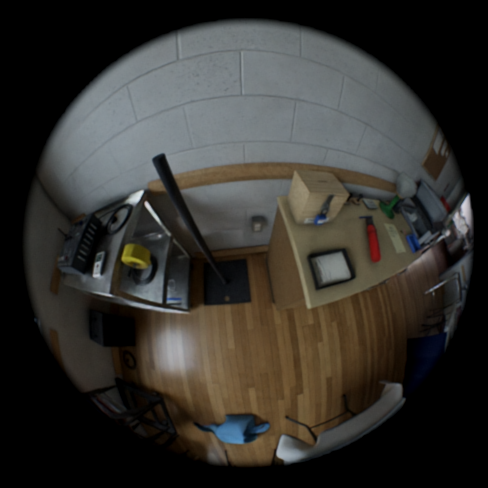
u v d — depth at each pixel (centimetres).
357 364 67.2
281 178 62.5
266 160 54.5
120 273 35.2
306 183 41.2
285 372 75.9
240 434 29.4
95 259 36.0
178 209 37.3
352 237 50.0
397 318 80.4
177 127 35.2
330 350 81.5
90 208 50.5
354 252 46.3
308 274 42.9
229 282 116.3
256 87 25.9
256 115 36.1
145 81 13.1
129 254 33.3
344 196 40.3
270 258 101.8
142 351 78.4
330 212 47.9
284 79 22.3
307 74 18.7
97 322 52.2
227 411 54.1
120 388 36.9
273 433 34.2
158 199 63.9
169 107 27.0
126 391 42.6
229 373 76.9
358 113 27.8
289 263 59.4
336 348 81.4
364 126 32.6
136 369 65.5
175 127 35.0
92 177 35.6
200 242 54.7
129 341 75.8
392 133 28.4
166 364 75.9
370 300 99.4
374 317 89.2
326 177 44.1
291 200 54.6
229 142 45.4
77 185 32.5
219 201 73.5
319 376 69.4
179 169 52.0
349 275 41.1
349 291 38.7
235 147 47.7
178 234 94.4
